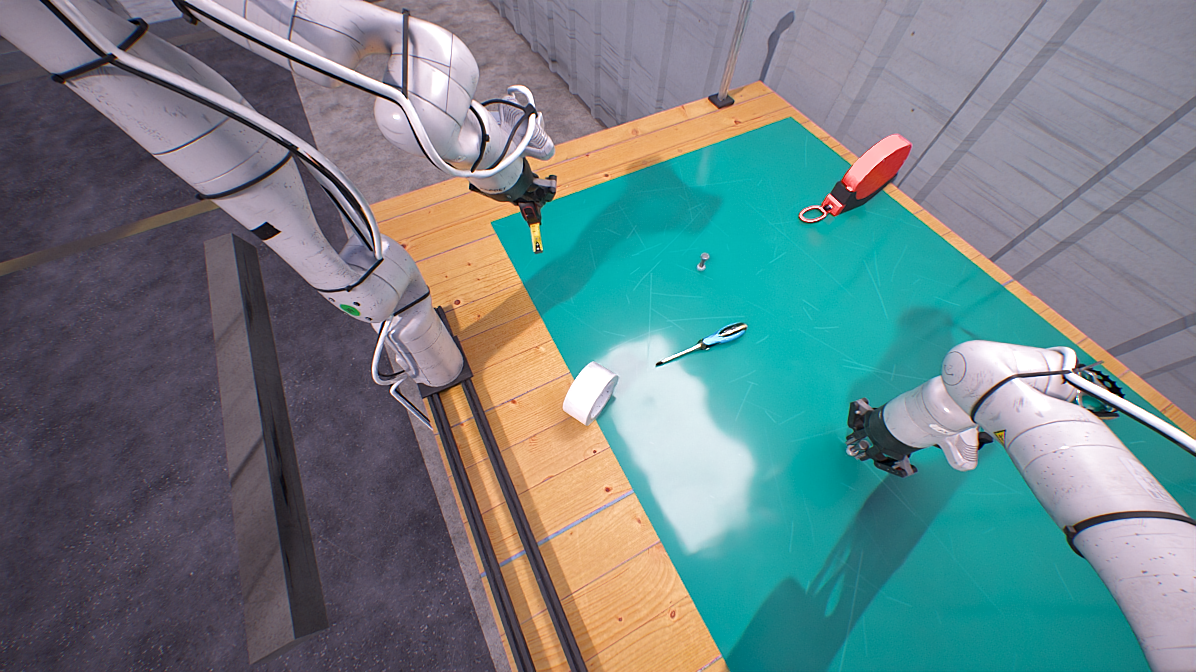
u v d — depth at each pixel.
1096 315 0.931
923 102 1.050
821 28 1.193
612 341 0.866
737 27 1.118
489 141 0.423
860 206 1.066
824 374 0.829
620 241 1.006
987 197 1.017
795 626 0.622
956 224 1.101
